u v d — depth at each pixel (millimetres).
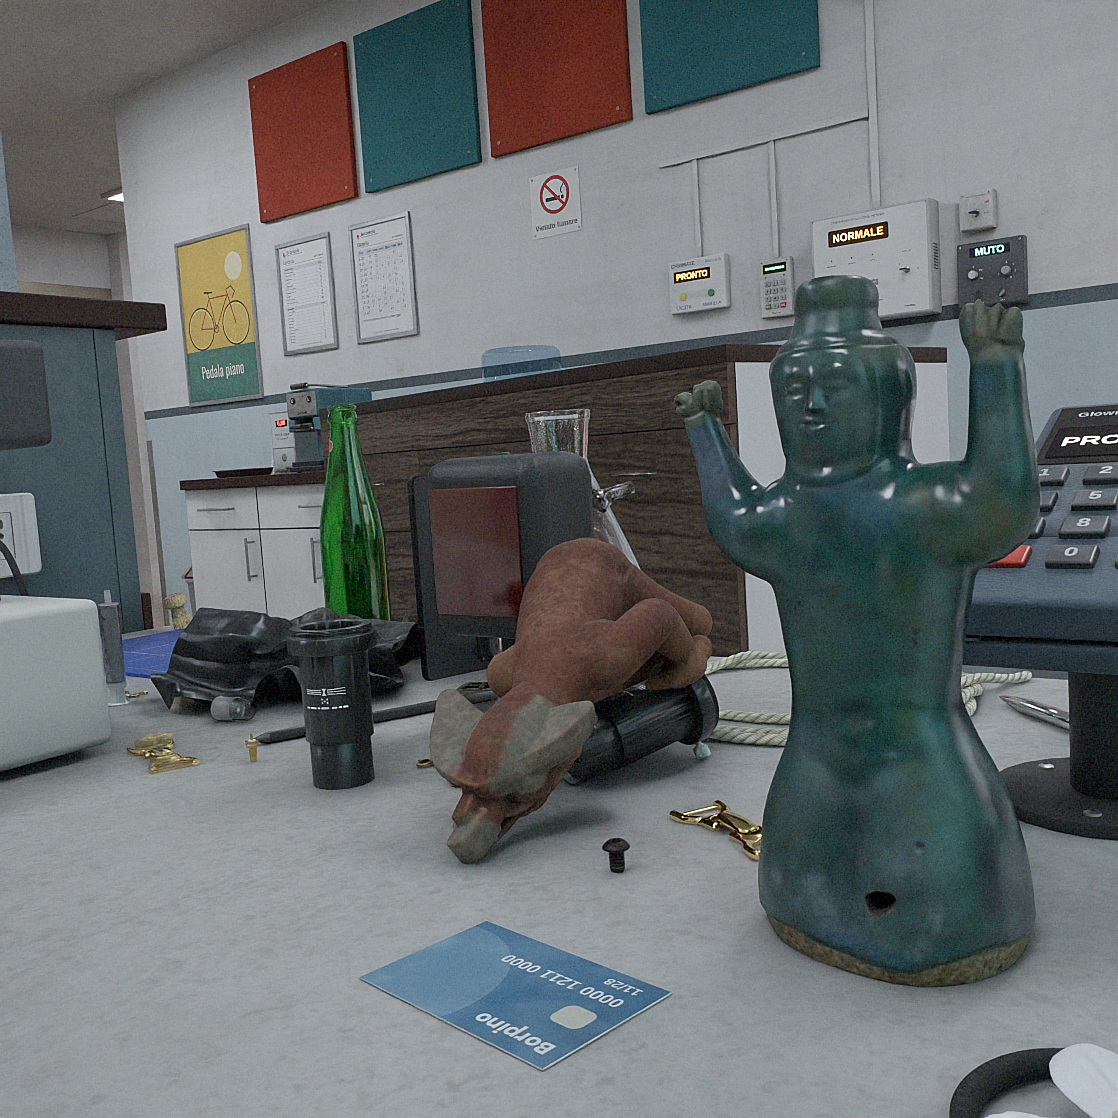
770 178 3284
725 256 3385
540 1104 282
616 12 3520
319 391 4006
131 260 5296
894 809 334
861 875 337
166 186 5066
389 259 4265
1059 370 2877
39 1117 291
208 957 381
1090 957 341
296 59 4458
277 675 767
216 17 4388
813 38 3145
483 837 452
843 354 339
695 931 377
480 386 2351
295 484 4001
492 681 530
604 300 3700
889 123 3068
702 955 359
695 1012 323
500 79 3825
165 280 5151
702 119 3409
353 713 569
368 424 2742
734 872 427
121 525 1217
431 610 840
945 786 334
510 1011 329
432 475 647
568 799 531
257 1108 289
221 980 363
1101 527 425
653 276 3576
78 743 660
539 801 471
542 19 3692
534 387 2207
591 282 3723
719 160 3390
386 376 4355
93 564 1192
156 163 5092
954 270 3008
